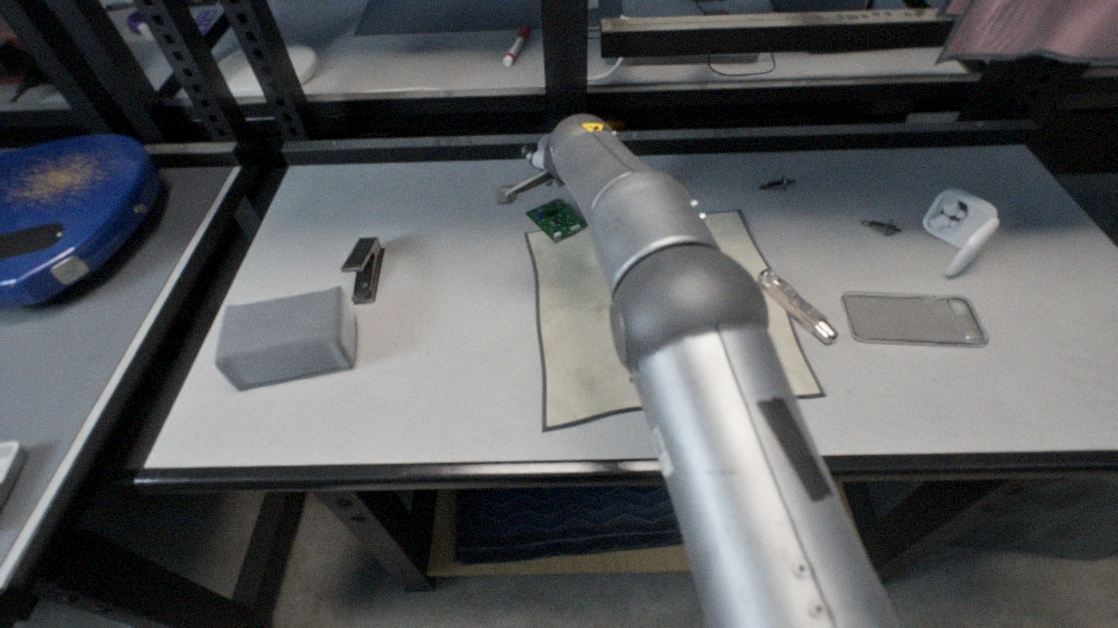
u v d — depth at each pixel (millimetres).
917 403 627
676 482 278
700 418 272
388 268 784
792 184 873
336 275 778
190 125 1048
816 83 997
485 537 1145
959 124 906
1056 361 656
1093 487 968
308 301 670
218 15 1325
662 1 1302
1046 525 1112
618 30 921
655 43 934
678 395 282
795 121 1107
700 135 908
